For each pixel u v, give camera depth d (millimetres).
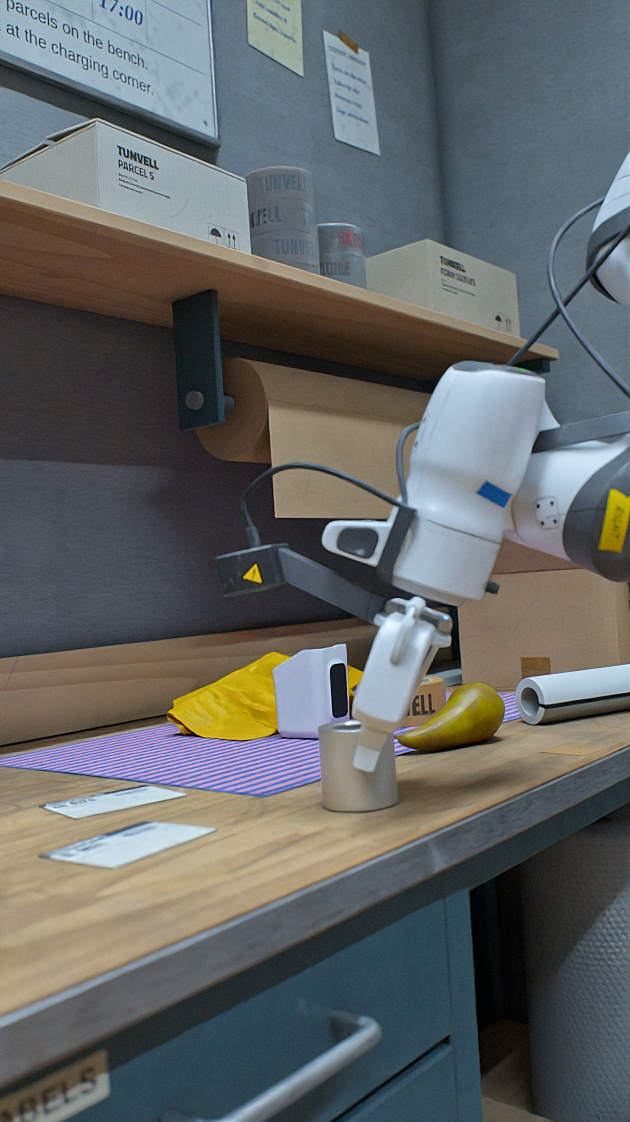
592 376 1986
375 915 698
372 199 1976
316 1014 643
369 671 695
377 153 1998
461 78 2152
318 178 1844
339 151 1900
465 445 731
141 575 1455
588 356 1990
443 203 2189
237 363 1389
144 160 1182
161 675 1447
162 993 508
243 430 1385
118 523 1428
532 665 1448
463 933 793
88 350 1405
